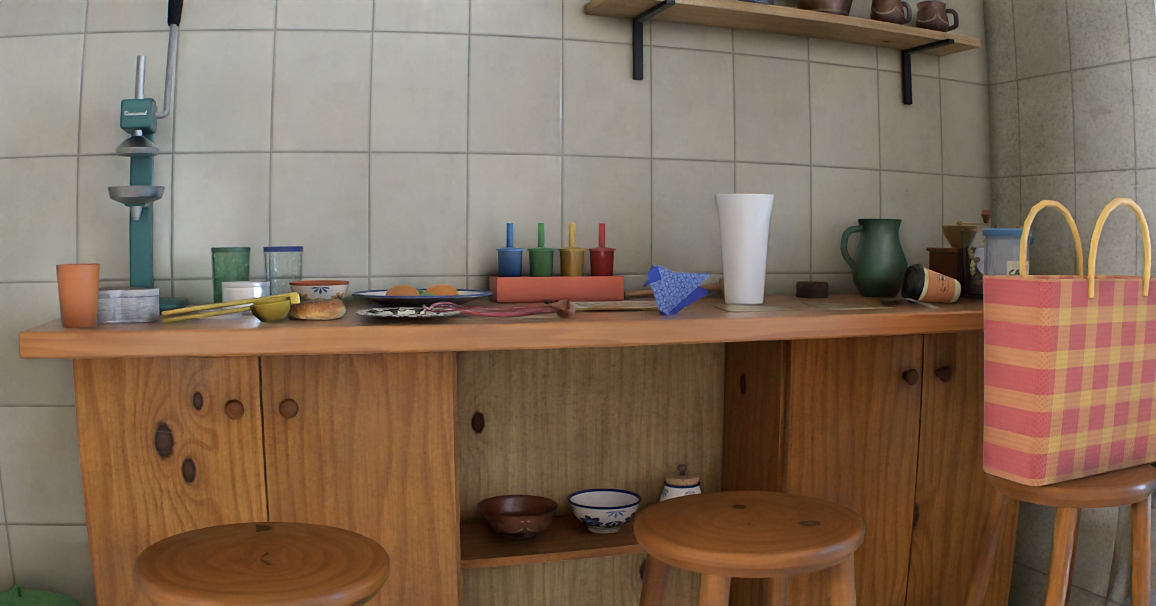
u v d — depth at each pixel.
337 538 1.223
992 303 1.510
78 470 1.735
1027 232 1.574
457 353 1.950
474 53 1.944
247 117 1.810
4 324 1.675
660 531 1.281
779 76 2.161
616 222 2.058
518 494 2.005
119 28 1.715
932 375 1.987
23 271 1.683
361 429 1.625
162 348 1.255
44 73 1.672
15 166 1.665
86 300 1.266
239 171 1.812
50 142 1.686
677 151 2.093
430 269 1.942
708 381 2.125
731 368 2.100
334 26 1.852
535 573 2.026
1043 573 2.155
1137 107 1.860
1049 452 1.419
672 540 1.239
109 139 1.725
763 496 1.454
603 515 1.866
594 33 2.020
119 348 1.236
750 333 1.529
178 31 1.754
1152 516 1.822
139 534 1.510
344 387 1.613
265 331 1.300
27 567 1.703
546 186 2.007
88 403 1.475
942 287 1.863
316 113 1.853
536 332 1.421
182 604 0.970
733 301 1.825
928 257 2.318
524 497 1.952
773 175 2.168
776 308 1.712
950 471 2.021
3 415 1.680
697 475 1.976
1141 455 1.502
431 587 1.676
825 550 1.189
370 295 1.693
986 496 2.062
